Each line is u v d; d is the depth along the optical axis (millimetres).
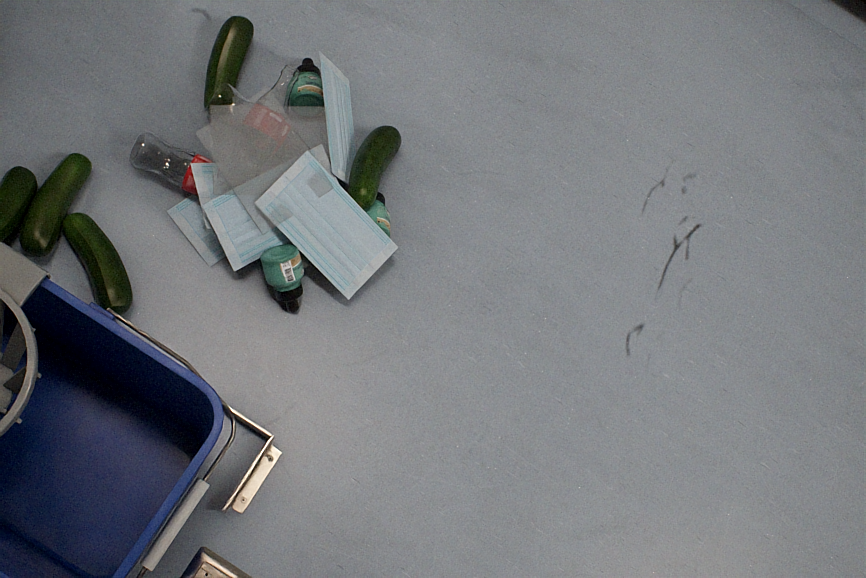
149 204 1312
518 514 1273
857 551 1334
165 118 1351
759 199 1470
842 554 1330
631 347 1367
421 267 1350
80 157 1275
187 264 1296
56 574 1077
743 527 1318
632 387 1350
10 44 1345
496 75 1457
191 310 1279
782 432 1367
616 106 1476
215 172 1291
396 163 1389
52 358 1228
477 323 1339
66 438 1203
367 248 1294
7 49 1342
